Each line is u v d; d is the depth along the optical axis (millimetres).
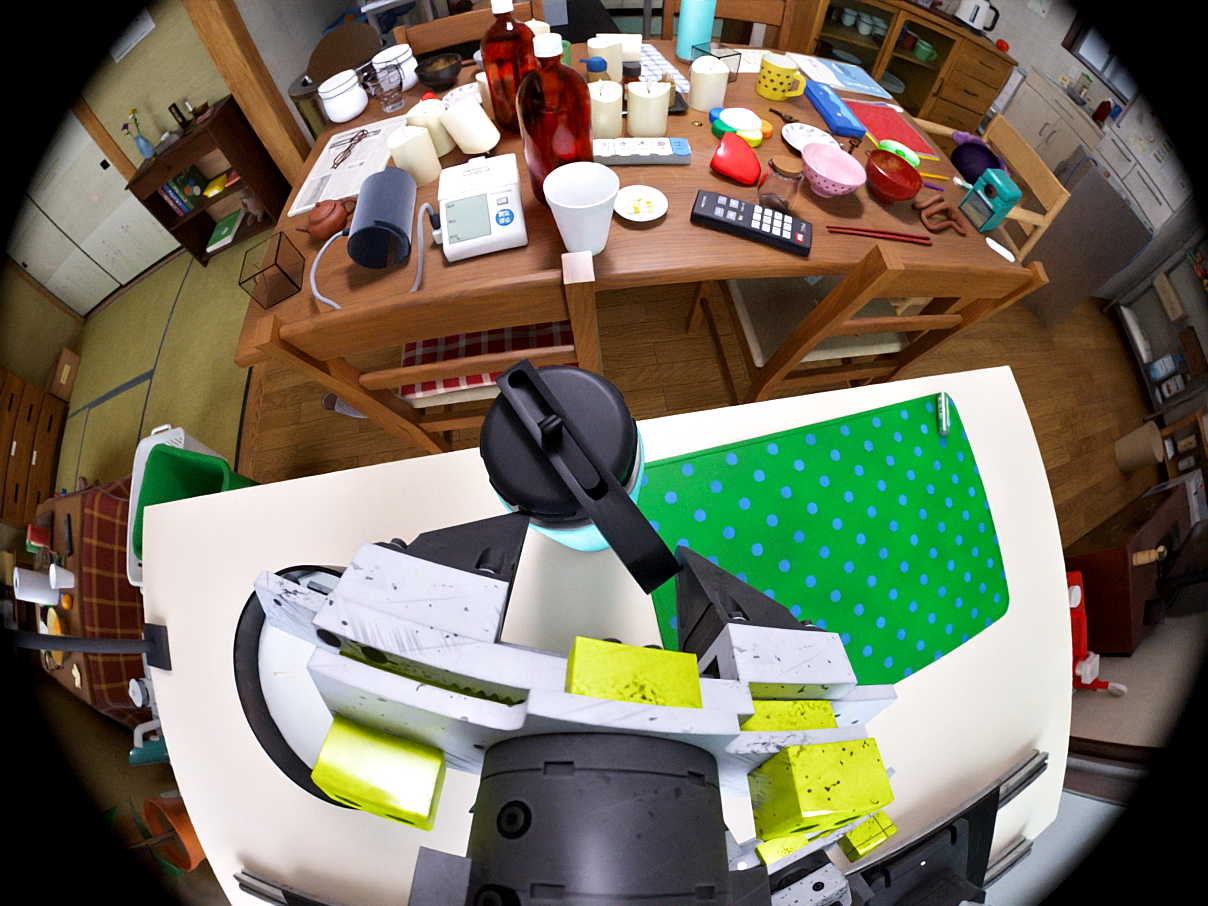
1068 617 317
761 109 682
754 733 85
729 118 623
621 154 585
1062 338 1357
